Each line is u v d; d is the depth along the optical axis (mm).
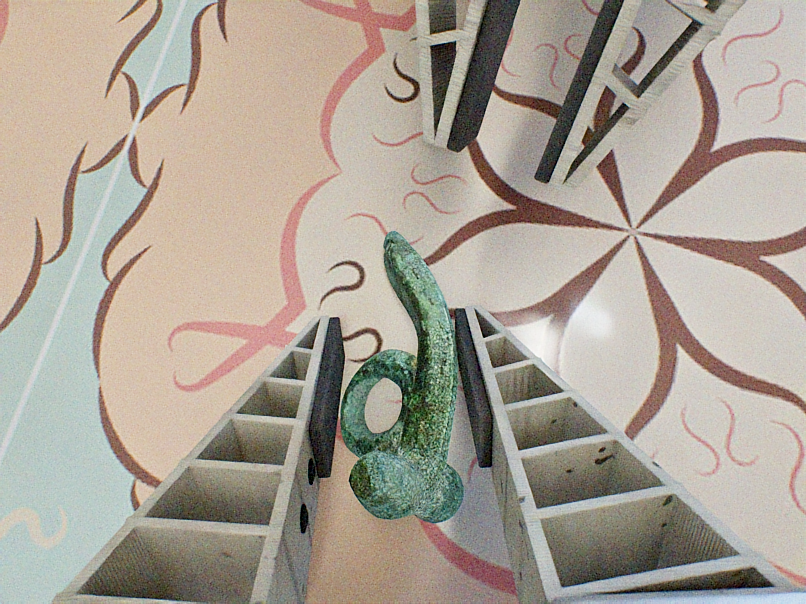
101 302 122
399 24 130
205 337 118
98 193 129
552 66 123
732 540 54
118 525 111
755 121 115
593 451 68
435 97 67
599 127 119
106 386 118
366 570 104
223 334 117
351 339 114
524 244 115
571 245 113
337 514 106
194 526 60
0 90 138
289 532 62
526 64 124
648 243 112
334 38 131
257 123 128
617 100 120
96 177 130
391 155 123
